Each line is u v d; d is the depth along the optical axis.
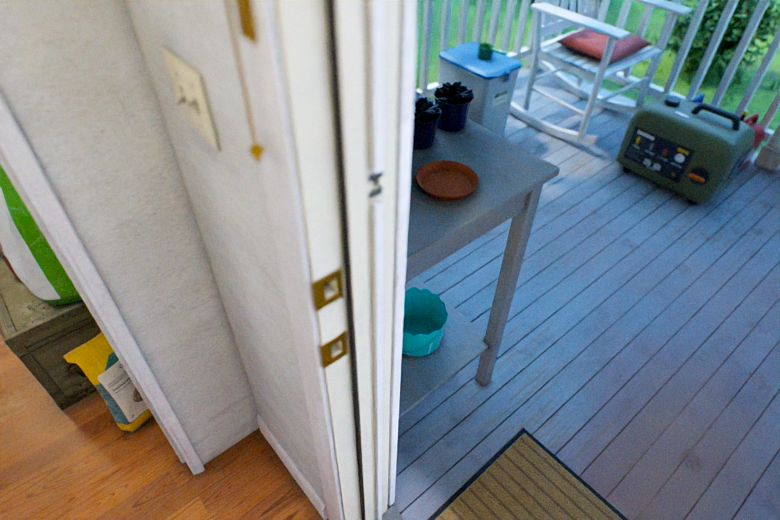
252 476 1.561
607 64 2.519
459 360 1.602
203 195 0.933
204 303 1.219
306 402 0.983
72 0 0.735
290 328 0.886
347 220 0.650
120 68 0.824
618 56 2.629
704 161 2.357
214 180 0.837
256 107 0.546
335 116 0.552
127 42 0.810
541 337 1.945
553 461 1.595
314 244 0.651
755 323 2.002
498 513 1.484
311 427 1.048
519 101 3.262
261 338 1.098
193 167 0.900
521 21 3.242
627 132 2.590
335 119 0.555
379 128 0.597
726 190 2.616
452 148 1.242
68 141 0.833
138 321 1.122
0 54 0.715
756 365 1.865
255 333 1.122
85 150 0.857
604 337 1.947
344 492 1.191
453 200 1.091
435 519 1.471
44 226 0.926
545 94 2.890
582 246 2.307
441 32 2.866
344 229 0.660
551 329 1.973
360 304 0.775
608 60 2.504
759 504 1.518
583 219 2.448
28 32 0.722
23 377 1.798
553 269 2.202
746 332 1.971
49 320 1.505
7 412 1.703
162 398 1.278
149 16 0.720
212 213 0.942
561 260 2.242
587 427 1.686
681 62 2.878
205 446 1.537
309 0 0.465
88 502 1.502
